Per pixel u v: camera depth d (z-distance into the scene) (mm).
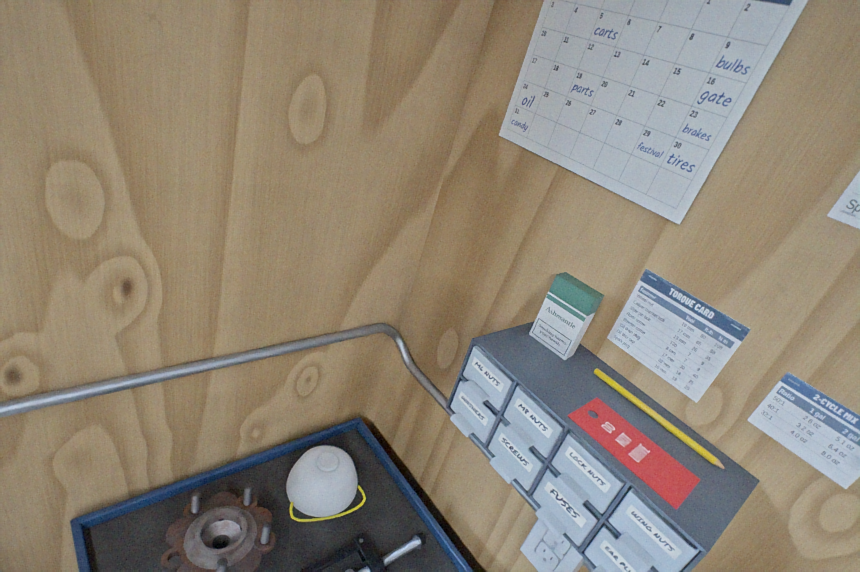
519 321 673
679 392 516
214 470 751
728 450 486
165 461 709
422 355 856
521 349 547
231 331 656
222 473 758
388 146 652
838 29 381
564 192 590
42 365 521
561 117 573
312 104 552
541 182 614
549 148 591
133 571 616
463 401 564
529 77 599
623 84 511
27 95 394
